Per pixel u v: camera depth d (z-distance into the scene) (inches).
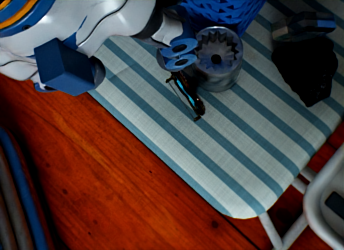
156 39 13.09
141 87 21.02
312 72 18.92
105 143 55.13
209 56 20.14
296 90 19.64
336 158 19.56
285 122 20.02
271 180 19.37
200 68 19.13
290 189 51.87
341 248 18.51
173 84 20.94
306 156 19.68
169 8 13.81
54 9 11.09
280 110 20.20
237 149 19.84
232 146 19.89
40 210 49.54
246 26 21.20
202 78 19.76
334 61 18.57
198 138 20.11
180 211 52.11
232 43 19.53
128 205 52.76
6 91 58.15
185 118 20.42
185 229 51.49
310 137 19.78
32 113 57.00
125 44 21.72
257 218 51.23
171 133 20.27
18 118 56.95
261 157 19.66
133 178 53.63
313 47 19.12
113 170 54.09
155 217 52.13
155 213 52.26
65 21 11.27
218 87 20.15
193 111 20.49
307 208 19.09
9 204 46.59
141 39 13.13
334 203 19.33
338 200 19.35
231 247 50.56
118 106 20.90
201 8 19.52
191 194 52.57
